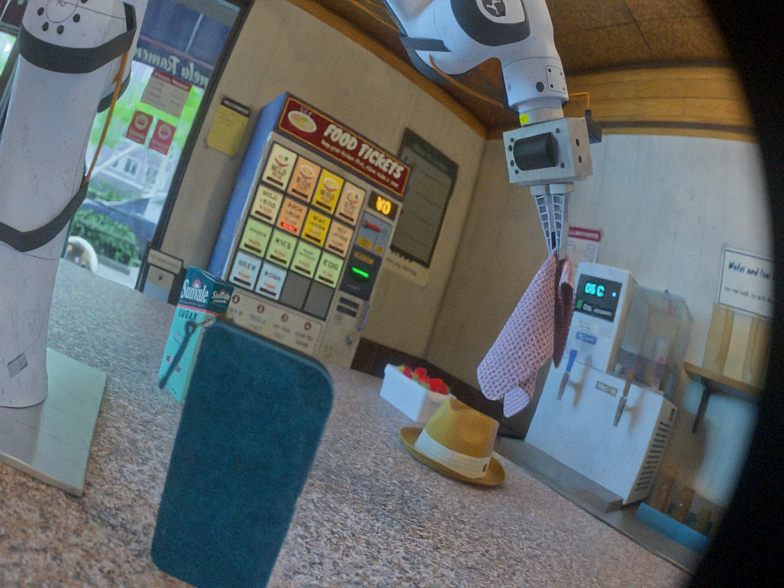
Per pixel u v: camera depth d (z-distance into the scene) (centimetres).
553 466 104.0
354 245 170.1
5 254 32.3
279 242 156.7
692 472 85.7
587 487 89.9
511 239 204.1
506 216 211.1
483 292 212.9
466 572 42.7
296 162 156.3
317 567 36.5
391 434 92.1
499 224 214.5
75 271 105.3
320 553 39.2
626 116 148.2
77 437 36.6
